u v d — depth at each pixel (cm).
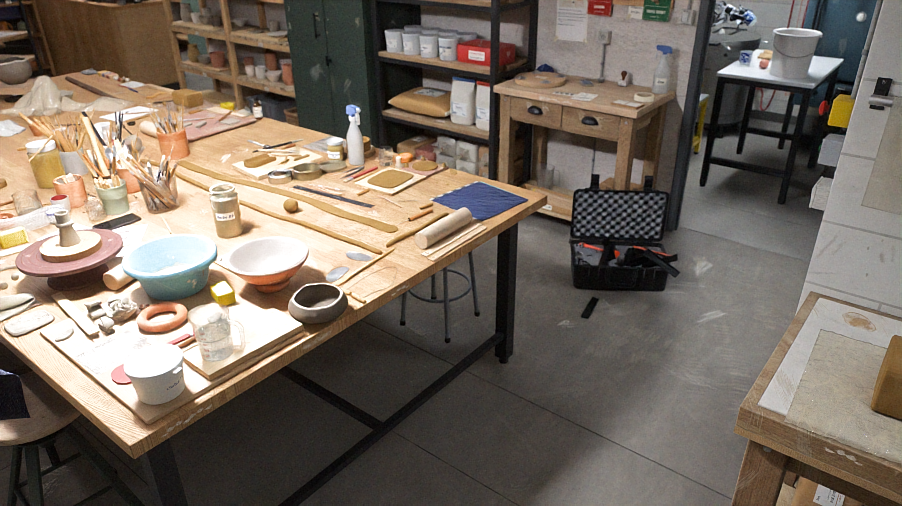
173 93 374.5
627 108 343.7
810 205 190.7
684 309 331.5
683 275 361.0
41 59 787.9
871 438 143.5
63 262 194.1
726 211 433.1
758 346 303.7
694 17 352.3
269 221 239.7
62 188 247.5
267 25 573.5
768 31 576.1
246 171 279.3
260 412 268.4
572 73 409.2
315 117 501.4
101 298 194.5
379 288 197.7
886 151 165.1
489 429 258.4
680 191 397.7
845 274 190.8
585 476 236.9
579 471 239.0
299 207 250.3
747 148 539.7
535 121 383.4
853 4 460.2
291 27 479.9
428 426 260.2
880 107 169.7
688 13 349.0
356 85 460.5
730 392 275.9
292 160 290.2
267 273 185.1
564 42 404.7
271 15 565.3
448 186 266.8
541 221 423.0
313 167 282.7
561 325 320.3
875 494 147.4
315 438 255.1
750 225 414.5
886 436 143.8
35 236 231.1
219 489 233.6
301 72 491.8
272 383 284.4
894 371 144.5
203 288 196.5
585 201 359.4
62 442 254.8
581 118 364.0
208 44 630.9
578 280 347.1
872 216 180.7
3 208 252.7
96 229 213.3
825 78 435.6
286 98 584.7
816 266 195.0
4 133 330.3
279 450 249.8
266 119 351.1
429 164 283.4
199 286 193.2
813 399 155.2
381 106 460.7
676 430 256.7
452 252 217.5
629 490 231.1
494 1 372.7
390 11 450.3
